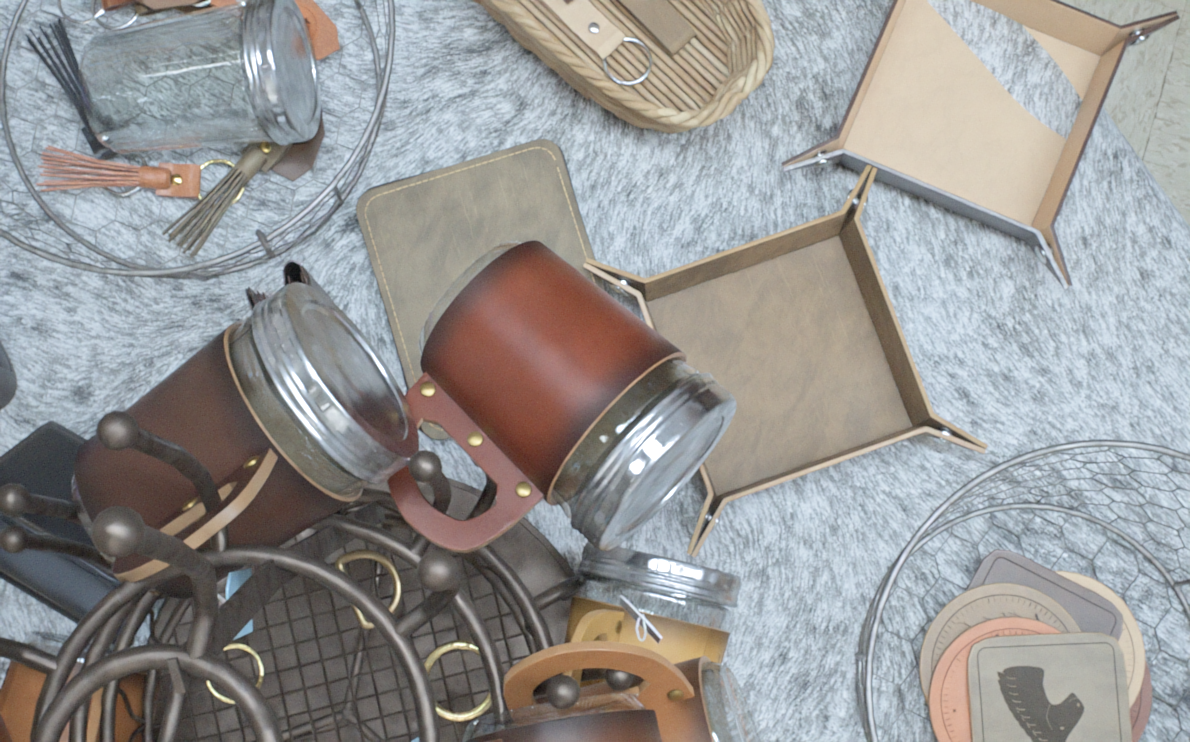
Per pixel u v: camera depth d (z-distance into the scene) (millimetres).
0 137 1042
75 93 1042
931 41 1051
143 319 1026
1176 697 995
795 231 995
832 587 1004
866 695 828
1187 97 1942
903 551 839
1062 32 1041
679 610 1001
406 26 1054
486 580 989
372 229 1019
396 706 978
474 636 733
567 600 983
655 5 1041
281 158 1035
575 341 699
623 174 1041
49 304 1027
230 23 1054
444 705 978
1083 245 1035
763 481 993
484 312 707
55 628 998
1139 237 1034
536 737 643
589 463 766
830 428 1015
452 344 712
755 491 972
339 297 1028
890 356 1012
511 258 718
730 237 1035
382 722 880
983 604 985
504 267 714
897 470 1014
